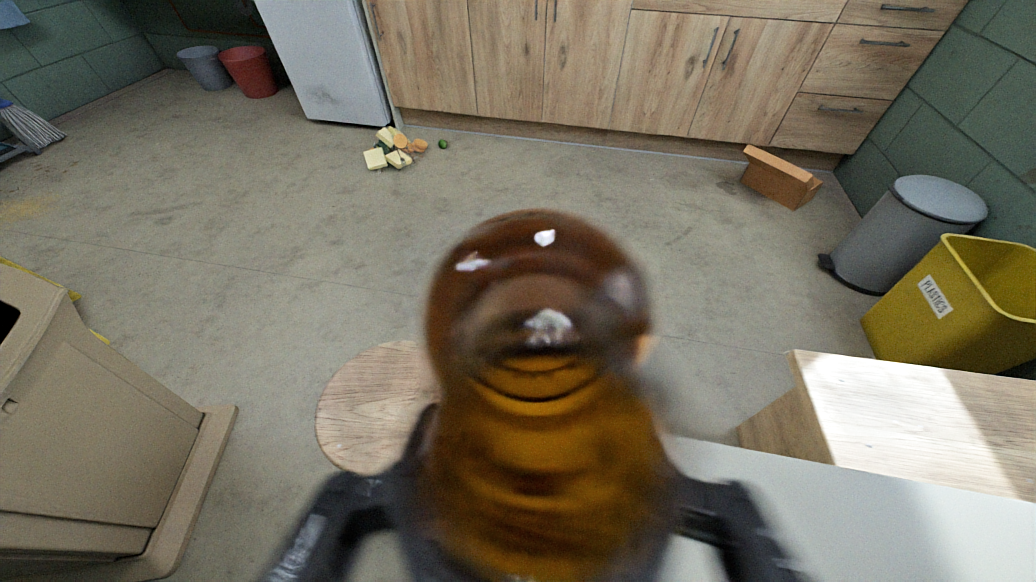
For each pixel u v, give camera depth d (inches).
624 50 72.15
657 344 54.14
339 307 57.47
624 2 66.53
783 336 55.46
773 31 65.79
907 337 48.48
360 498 4.51
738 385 50.13
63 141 87.99
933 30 61.95
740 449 16.47
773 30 65.68
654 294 60.36
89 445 30.58
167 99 103.62
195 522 38.75
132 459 34.17
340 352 52.31
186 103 102.22
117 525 32.77
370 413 28.91
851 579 13.54
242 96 105.75
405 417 28.75
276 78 113.92
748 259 66.10
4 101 79.95
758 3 63.31
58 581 34.34
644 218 73.11
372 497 4.52
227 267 62.52
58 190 75.53
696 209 75.31
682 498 4.29
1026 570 13.81
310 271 62.27
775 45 67.25
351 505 4.31
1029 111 48.40
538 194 77.66
